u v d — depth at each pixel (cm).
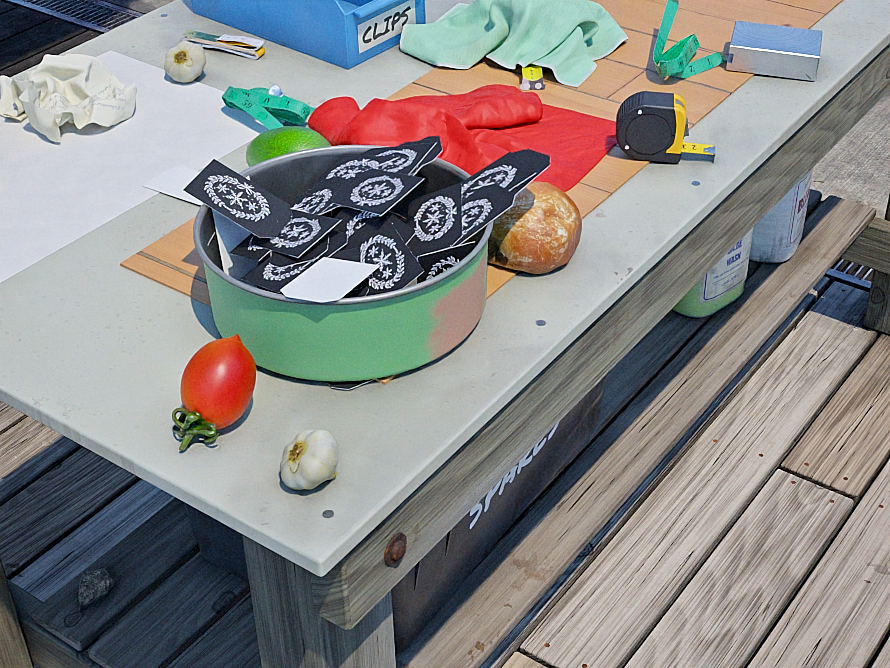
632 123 136.6
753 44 153.9
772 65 153.7
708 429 237.1
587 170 137.7
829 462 229.7
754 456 231.3
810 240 236.5
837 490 224.9
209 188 117.9
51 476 230.7
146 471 104.1
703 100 149.9
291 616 111.5
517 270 123.8
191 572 176.2
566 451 189.7
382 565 104.8
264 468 103.4
